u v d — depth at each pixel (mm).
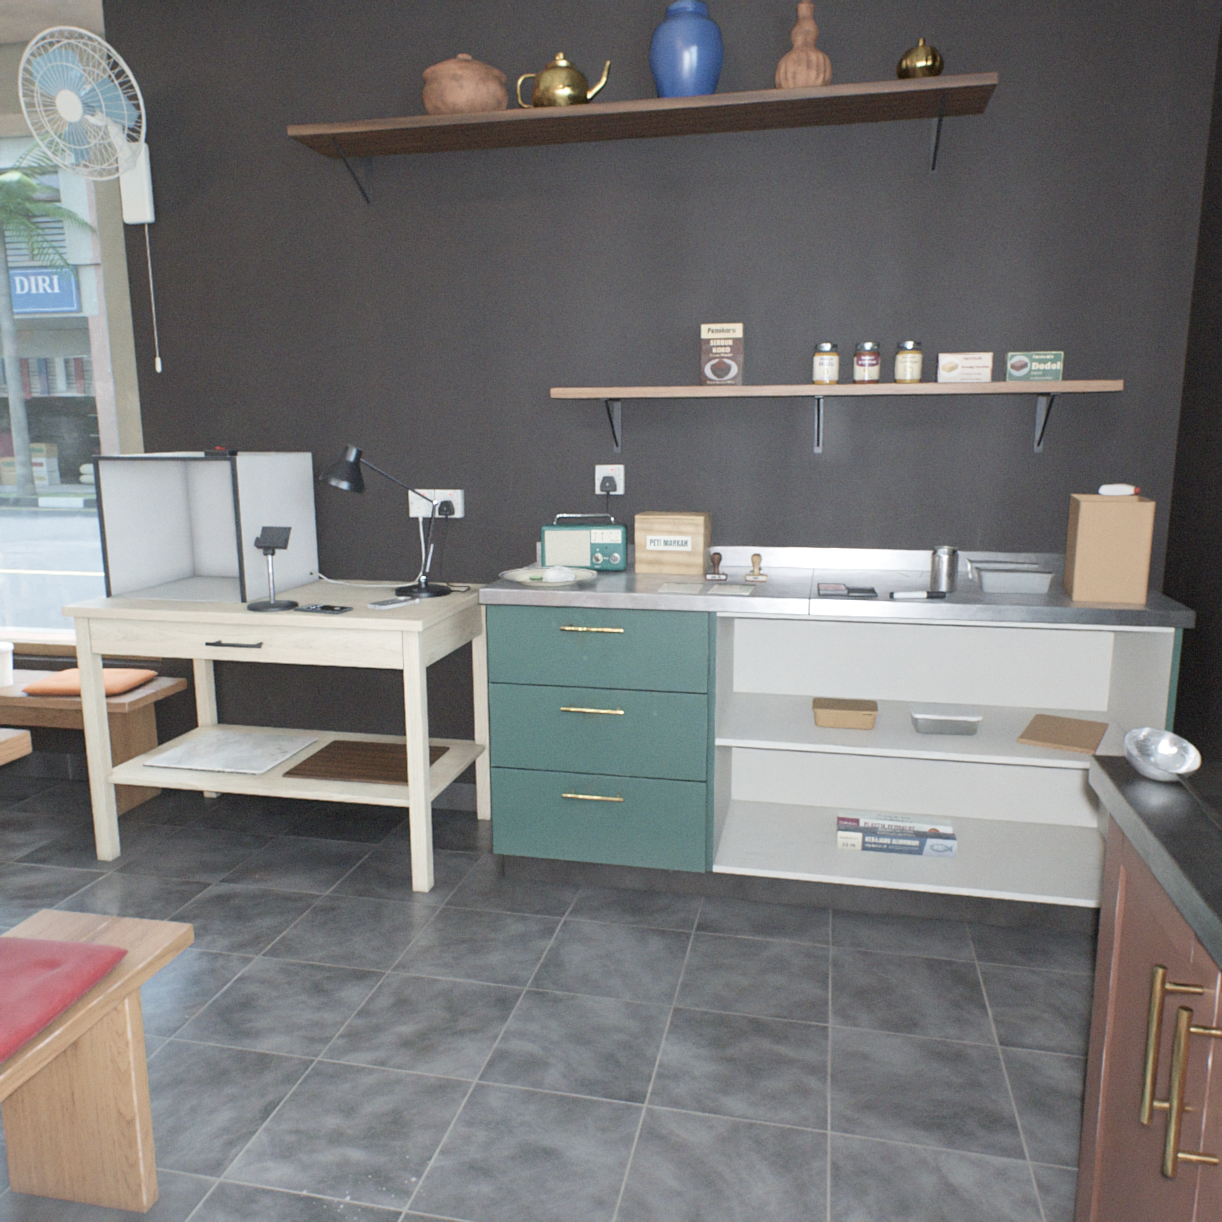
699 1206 1704
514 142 2960
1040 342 2795
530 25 2939
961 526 2926
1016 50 2683
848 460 2962
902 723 2800
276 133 3162
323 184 3159
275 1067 2077
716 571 2804
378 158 3106
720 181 2901
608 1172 1782
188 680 3591
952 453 2896
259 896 2826
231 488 3378
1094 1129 1354
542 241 3042
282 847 3150
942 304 2832
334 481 2898
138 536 3177
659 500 3106
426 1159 1816
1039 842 2871
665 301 2995
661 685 2651
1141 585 2403
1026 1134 1874
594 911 2725
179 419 3414
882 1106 1949
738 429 3015
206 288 3307
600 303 3037
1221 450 2447
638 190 2955
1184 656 2645
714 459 3047
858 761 3096
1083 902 2532
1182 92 2619
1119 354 2758
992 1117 1919
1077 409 2805
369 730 3469
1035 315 2786
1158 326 2726
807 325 2920
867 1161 1806
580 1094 1987
